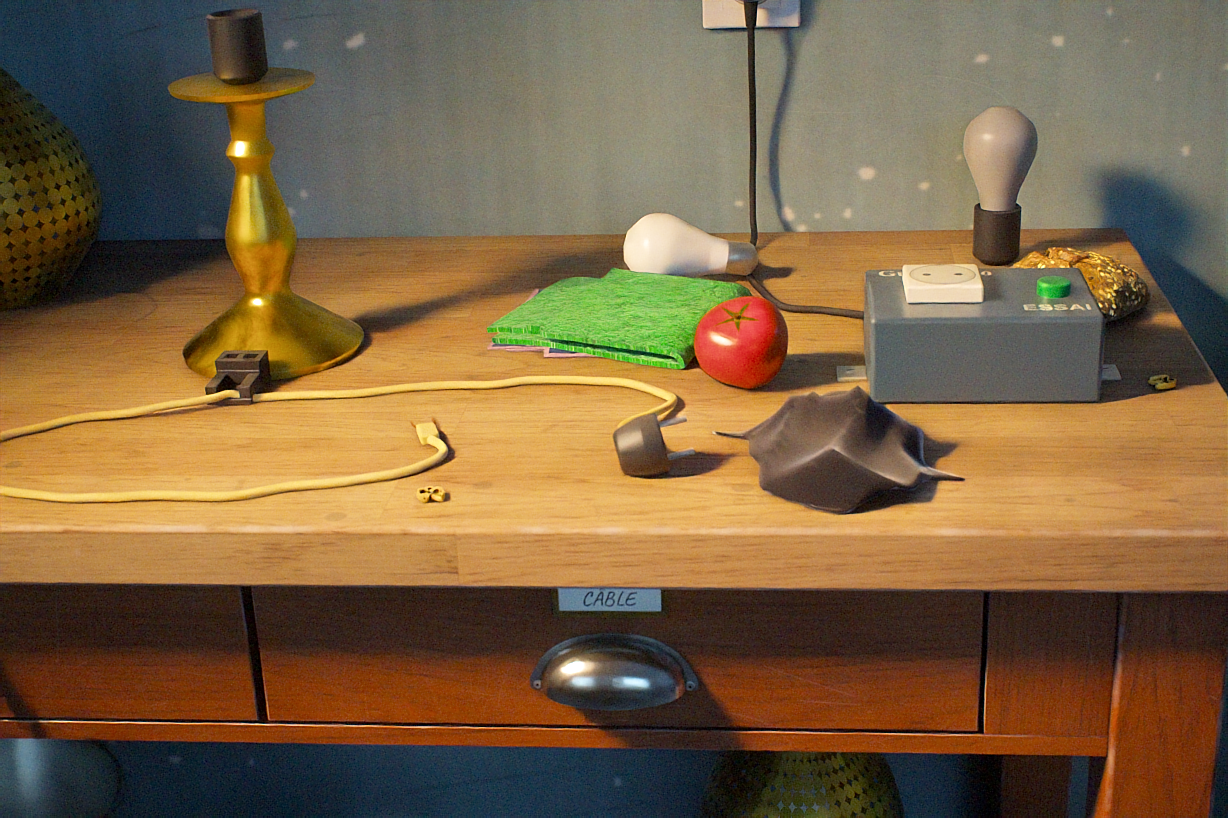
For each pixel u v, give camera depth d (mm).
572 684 1043
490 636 1062
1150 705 1033
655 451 1036
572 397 1179
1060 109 1472
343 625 1068
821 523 983
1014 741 1057
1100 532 962
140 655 1089
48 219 1364
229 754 1794
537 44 1491
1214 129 1467
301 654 1078
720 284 1325
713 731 1073
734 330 1154
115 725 1111
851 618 1035
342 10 1494
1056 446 1071
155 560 1021
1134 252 1433
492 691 1076
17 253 1358
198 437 1138
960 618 1029
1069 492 1008
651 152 1517
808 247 1482
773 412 1140
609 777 1764
